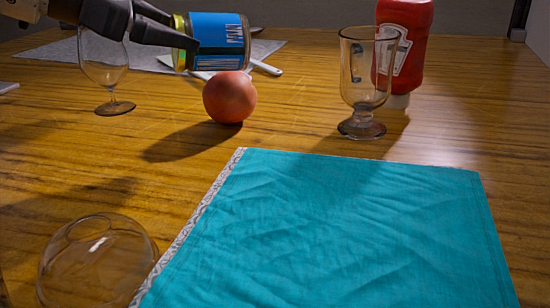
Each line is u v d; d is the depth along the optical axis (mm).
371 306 321
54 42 1072
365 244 382
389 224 407
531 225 404
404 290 334
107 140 584
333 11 1800
